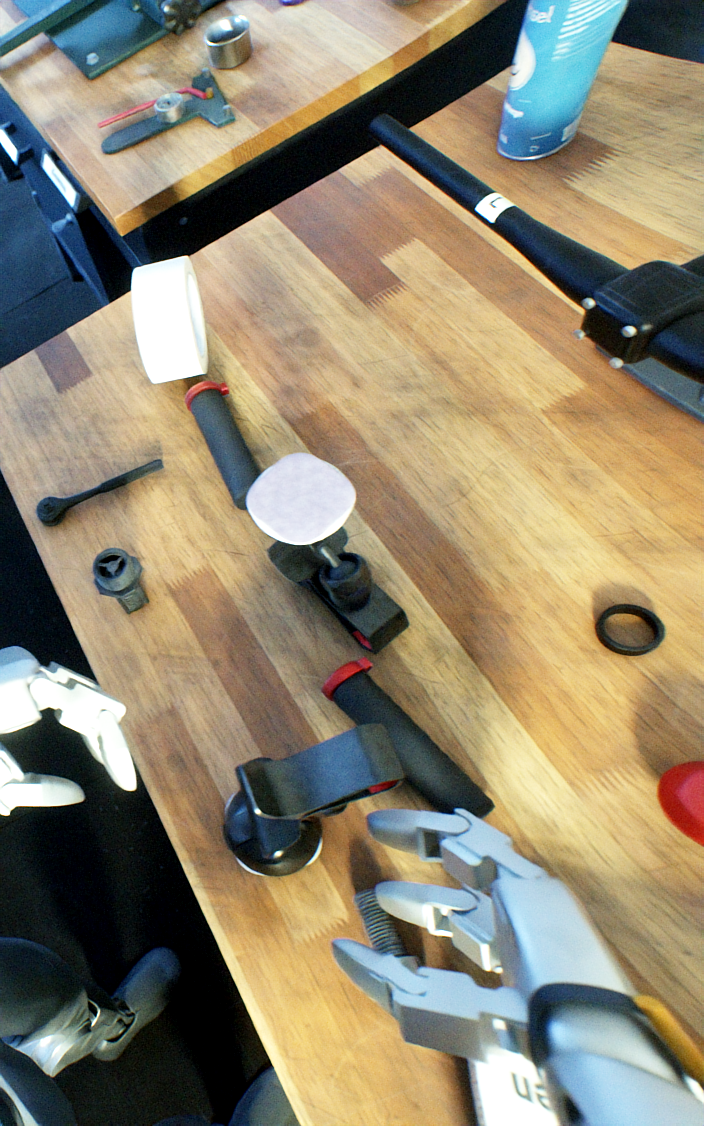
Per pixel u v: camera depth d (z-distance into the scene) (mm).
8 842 1538
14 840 1535
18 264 2305
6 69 1232
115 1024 1211
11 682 505
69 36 1186
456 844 455
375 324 765
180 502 758
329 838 580
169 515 756
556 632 583
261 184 1033
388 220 816
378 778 474
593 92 792
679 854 505
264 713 640
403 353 739
